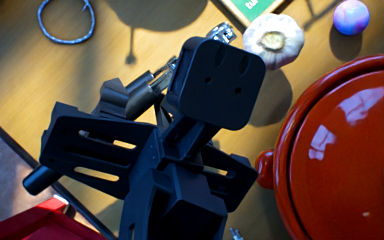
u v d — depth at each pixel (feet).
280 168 1.713
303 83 2.023
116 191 1.335
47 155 1.247
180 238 1.133
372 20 2.025
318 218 1.701
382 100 1.686
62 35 2.044
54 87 2.039
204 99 1.094
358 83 1.717
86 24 2.043
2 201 4.397
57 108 1.246
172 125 1.155
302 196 1.709
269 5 1.996
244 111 1.126
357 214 1.658
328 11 2.029
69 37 2.043
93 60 2.039
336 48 2.024
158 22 2.039
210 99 1.098
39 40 2.045
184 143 1.177
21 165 4.403
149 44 2.037
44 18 2.047
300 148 1.714
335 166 1.669
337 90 1.720
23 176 4.400
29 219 3.268
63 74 2.039
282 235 2.009
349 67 1.719
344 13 1.921
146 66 2.035
